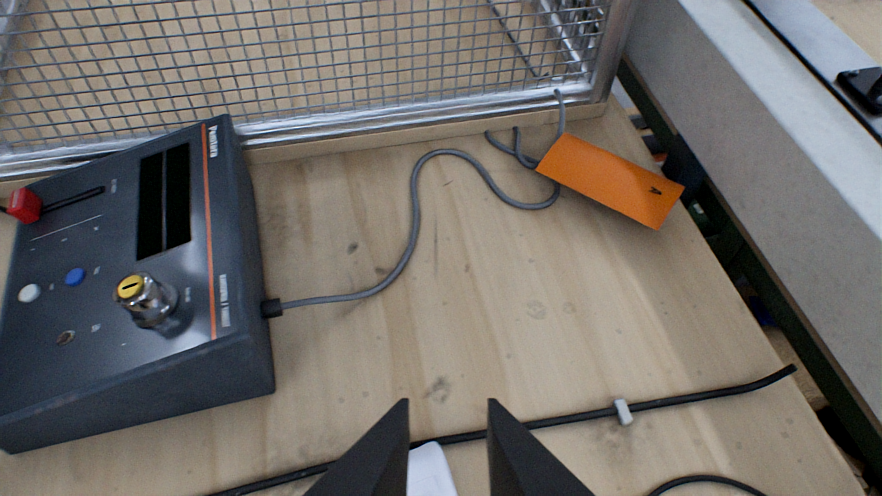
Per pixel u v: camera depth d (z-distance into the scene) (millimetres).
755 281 563
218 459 403
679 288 497
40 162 513
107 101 587
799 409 437
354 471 92
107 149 520
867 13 756
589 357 457
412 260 507
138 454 404
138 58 629
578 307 483
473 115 582
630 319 478
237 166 461
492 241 521
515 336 466
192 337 368
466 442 415
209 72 619
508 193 556
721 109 482
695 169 572
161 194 443
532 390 439
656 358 458
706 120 503
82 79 606
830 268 401
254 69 625
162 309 377
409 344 459
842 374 478
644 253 518
